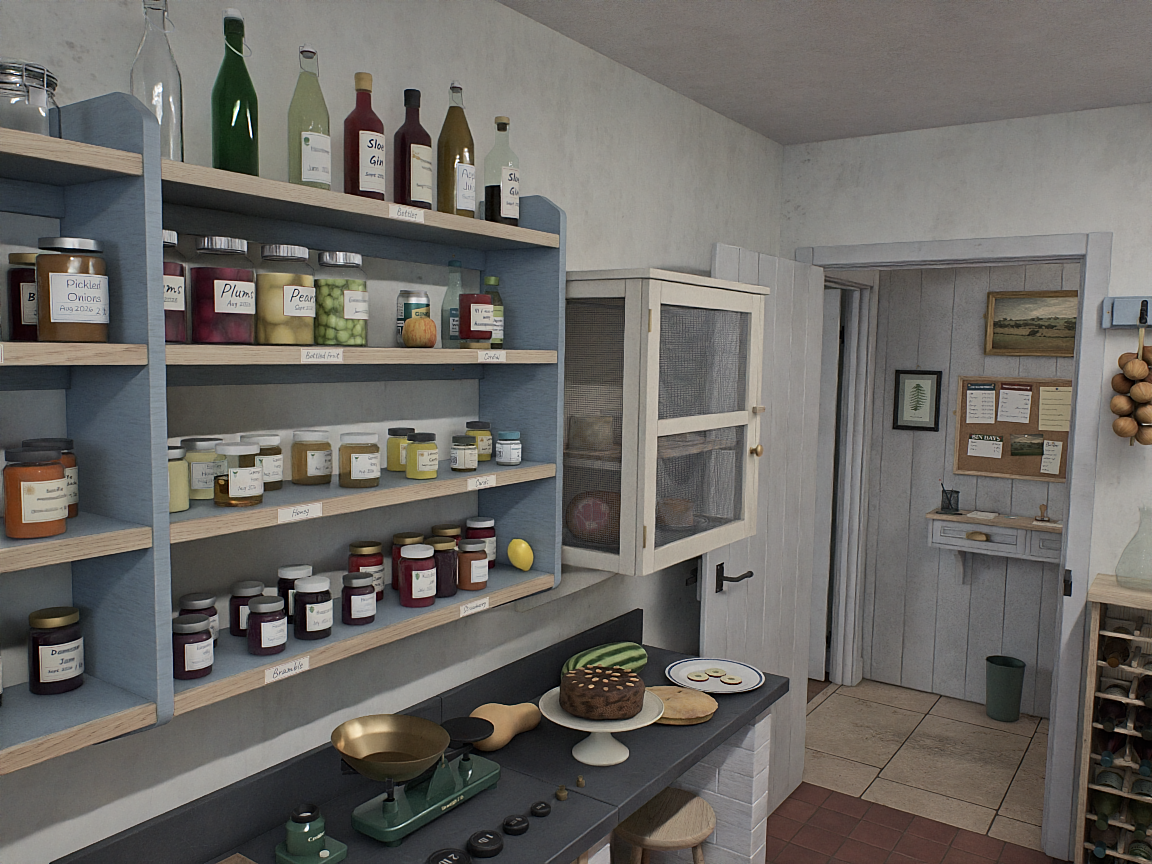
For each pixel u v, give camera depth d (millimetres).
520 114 2195
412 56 1894
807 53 2423
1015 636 4355
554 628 2458
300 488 1605
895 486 4631
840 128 3223
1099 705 2956
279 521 1419
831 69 2556
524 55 2193
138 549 1272
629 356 2000
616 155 2553
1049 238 2993
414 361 1637
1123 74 2554
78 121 1289
